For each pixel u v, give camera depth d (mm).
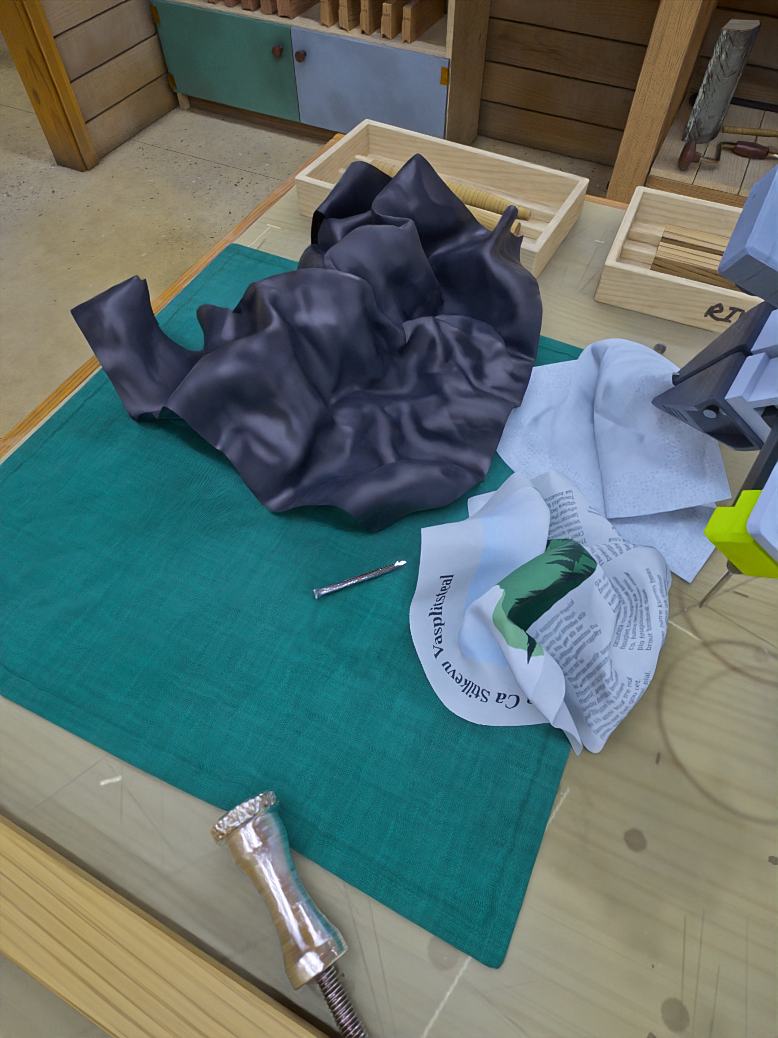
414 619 296
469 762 276
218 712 287
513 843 258
